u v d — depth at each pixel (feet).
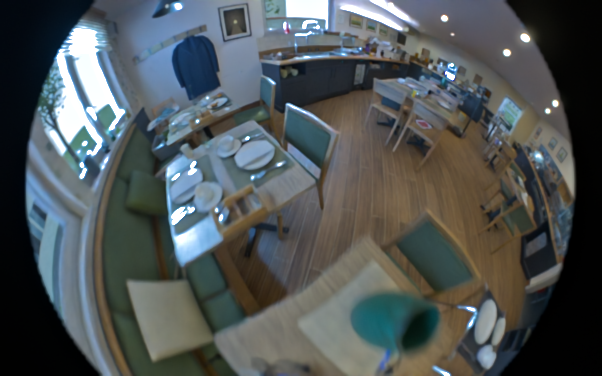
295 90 7.288
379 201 4.772
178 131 3.413
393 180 5.261
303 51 7.604
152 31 2.230
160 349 0.642
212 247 1.695
